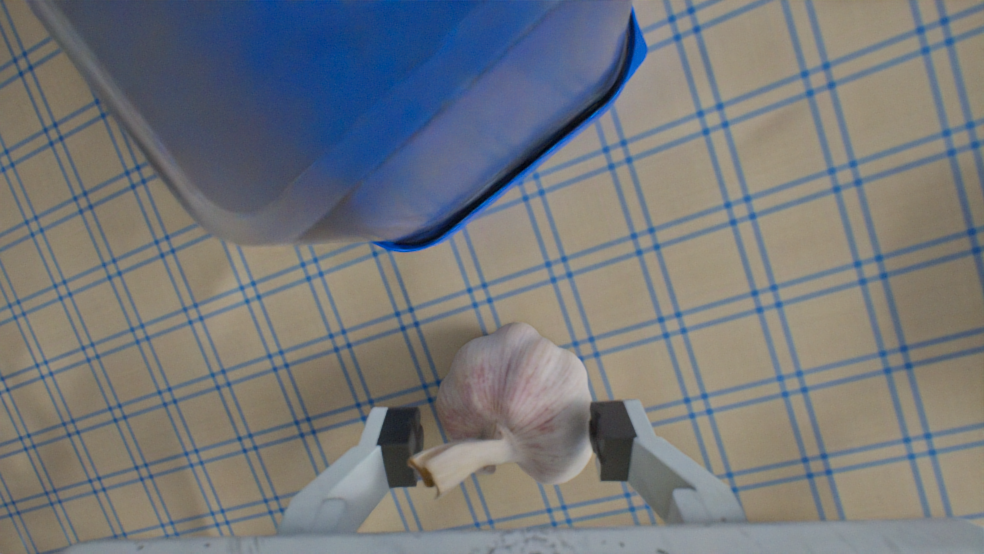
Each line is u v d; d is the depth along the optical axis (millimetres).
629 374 162
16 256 208
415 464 110
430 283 171
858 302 145
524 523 180
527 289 165
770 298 149
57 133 193
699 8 140
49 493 229
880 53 133
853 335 146
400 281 174
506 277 165
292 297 184
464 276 168
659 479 110
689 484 101
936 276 139
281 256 182
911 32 131
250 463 201
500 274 166
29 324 213
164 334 199
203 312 193
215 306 192
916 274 140
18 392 222
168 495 214
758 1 137
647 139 149
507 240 163
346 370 184
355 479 111
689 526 85
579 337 164
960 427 145
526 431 132
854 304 145
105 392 211
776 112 141
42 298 209
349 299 179
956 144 133
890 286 142
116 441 214
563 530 85
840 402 150
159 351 201
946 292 140
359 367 183
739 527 84
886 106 135
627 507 171
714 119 144
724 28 140
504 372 134
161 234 191
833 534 81
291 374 190
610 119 150
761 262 148
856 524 83
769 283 149
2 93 195
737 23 139
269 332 189
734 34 139
